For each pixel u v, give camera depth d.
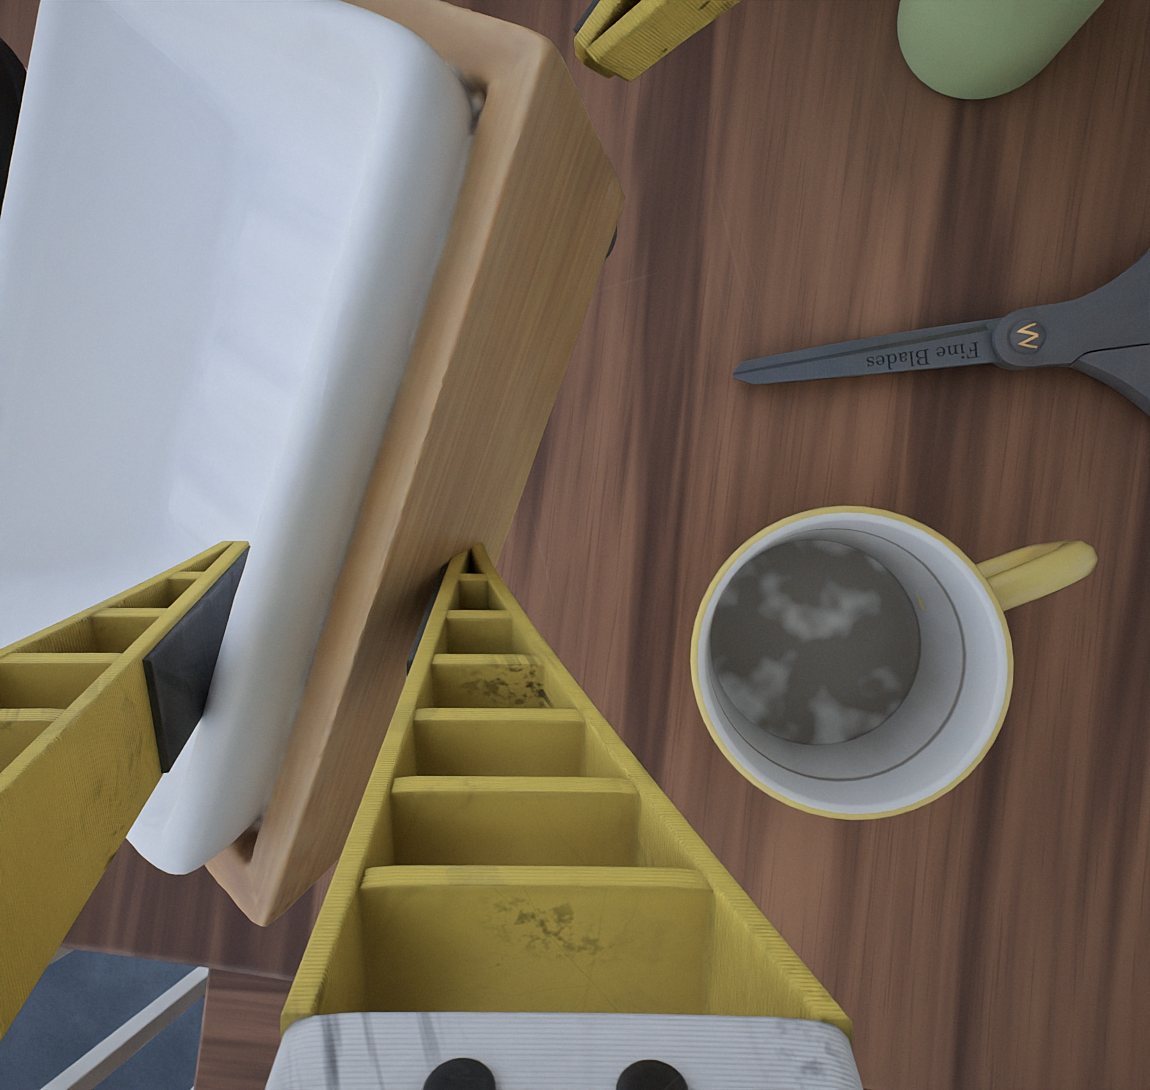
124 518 0.191
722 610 0.368
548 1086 0.064
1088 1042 0.356
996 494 0.365
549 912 0.082
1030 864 0.360
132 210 0.172
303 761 0.144
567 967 0.085
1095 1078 0.356
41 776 0.100
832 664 0.363
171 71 0.166
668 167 0.383
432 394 0.128
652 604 0.378
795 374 0.365
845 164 0.375
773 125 0.379
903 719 0.342
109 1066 0.755
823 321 0.374
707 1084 0.064
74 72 0.162
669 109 0.384
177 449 0.188
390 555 0.134
